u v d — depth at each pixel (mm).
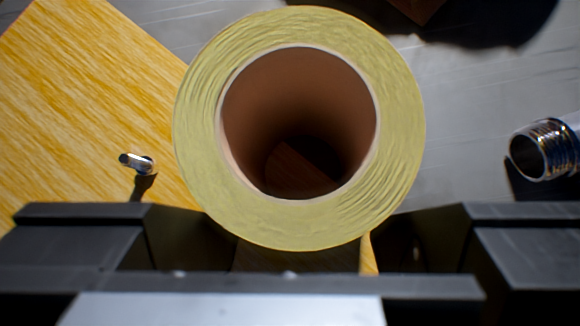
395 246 114
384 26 234
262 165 212
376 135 106
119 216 65
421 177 219
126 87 238
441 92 226
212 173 108
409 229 99
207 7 244
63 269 51
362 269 213
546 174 188
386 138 106
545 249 57
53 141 236
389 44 110
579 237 60
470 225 63
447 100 225
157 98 236
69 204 69
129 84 238
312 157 225
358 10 237
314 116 182
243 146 151
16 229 65
